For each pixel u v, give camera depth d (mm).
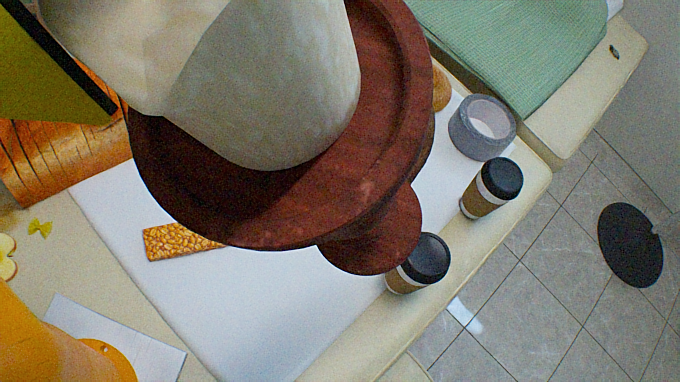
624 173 1845
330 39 70
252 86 61
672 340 1535
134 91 51
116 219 572
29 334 231
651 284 1614
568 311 1482
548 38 983
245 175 102
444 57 912
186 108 56
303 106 76
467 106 760
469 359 1318
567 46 993
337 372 557
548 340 1410
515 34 954
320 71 72
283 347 553
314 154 98
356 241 244
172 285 553
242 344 542
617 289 1581
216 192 102
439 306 642
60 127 490
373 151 99
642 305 1576
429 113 95
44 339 241
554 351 1396
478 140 733
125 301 528
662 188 1742
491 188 628
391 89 102
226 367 523
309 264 615
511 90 857
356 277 623
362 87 103
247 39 52
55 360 242
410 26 99
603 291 1560
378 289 622
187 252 569
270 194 100
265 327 560
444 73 802
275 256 608
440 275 536
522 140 883
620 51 1106
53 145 498
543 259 1558
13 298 246
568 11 1015
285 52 60
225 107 62
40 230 531
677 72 1451
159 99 52
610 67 1050
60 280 515
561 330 1440
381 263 305
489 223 724
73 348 318
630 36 1170
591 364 1404
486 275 1471
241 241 93
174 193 97
